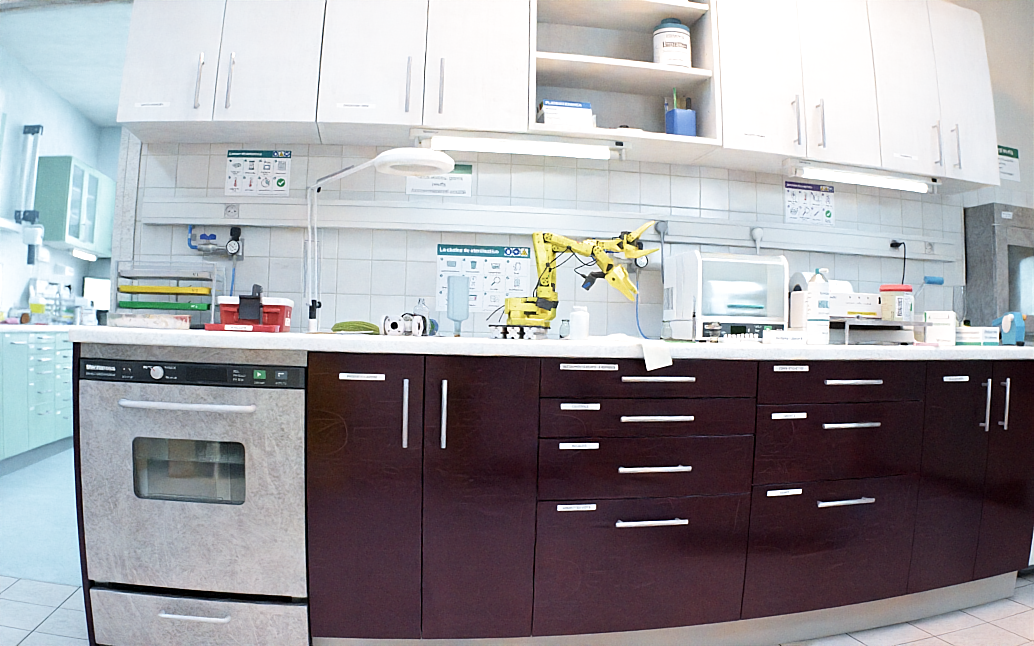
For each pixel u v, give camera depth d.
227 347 2.001
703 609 2.190
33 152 5.343
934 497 2.312
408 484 2.084
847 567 2.260
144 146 2.567
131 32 2.247
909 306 2.436
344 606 2.051
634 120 2.785
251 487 2.021
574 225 2.715
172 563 1.984
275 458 2.032
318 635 2.039
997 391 2.358
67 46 4.940
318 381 2.058
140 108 2.250
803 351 2.216
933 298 2.974
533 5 2.425
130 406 1.936
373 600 2.062
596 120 2.766
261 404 2.031
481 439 2.113
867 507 2.273
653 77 2.585
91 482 1.958
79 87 5.922
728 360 2.214
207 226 2.595
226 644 1.997
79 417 1.972
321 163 2.653
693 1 2.658
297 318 2.631
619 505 2.161
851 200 2.926
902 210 2.961
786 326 2.450
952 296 2.990
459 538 2.098
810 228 2.841
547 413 2.138
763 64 2.530
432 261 2.698
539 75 2.625
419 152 2.122
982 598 2.411
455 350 2.079
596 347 2.130
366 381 2.075
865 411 2.276
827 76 2.566
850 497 2.264
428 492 2.090
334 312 2.649
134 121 2.247
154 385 1.991
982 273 2.897
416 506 2.085
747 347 2.191
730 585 2.203
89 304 6.548
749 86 2.520
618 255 2.786
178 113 2.267
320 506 2.050
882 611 2.344
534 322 2.234
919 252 2.914
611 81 2.655
